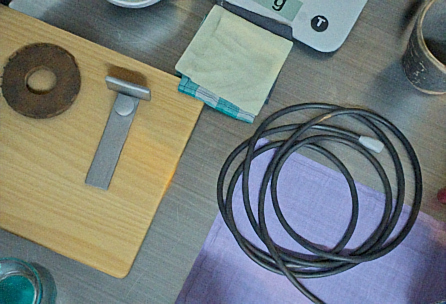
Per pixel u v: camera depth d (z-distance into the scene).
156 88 0.673
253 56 0.687
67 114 0.662
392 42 0.714
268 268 0.641
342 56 0.708
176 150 0.657
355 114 0.685
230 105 0.682
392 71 0.706
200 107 0.670
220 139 0.679
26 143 0.653
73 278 0.638
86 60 0.677
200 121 0.683
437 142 0.688
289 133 0.684
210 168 0.671
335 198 0.667
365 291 0.645
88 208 0.639
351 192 0.665
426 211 0.669
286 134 0.683
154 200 0.644
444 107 0.698
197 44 0.692
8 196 0.639
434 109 0.697
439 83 0.646
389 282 0.649
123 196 0.644
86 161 0.651
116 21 0.707
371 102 0.696
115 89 0.658
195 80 0.674
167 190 0.663
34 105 0.652
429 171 0.680
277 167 0.666
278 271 0.640
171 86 0.674
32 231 0.632
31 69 0.662
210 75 0.679
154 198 0.644
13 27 0.683
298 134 0.670
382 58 0.709
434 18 0.669
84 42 0.682
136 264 0.644
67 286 0.636
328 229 0.659
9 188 0.641
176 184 0.665
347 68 0.704
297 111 0.690
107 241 0.632
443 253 0.658
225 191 0.665
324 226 0.660
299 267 0.643
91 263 0.626
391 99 0.698
